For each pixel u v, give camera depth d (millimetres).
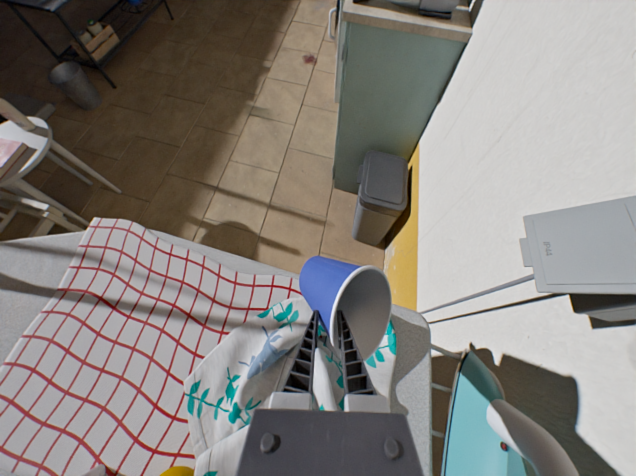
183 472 245
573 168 299
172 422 285
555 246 222
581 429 242
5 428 281
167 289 351
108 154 1589
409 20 689
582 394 246
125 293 348
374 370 306
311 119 1747
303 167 1560
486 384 277
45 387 299
